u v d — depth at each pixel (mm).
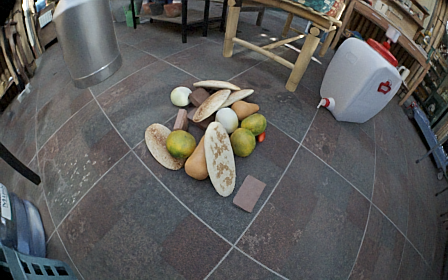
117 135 447
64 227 249
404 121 971
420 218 406
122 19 1207
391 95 481
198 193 397
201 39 915
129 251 282
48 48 1049
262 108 602
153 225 333
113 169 386
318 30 422
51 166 326
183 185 402
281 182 447
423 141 942
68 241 232
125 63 682
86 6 262
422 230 360
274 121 574
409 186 521
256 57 850
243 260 320
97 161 386
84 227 275
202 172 370
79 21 288
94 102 508
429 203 473
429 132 796
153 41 856
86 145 404
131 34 946
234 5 540
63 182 317
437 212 431
